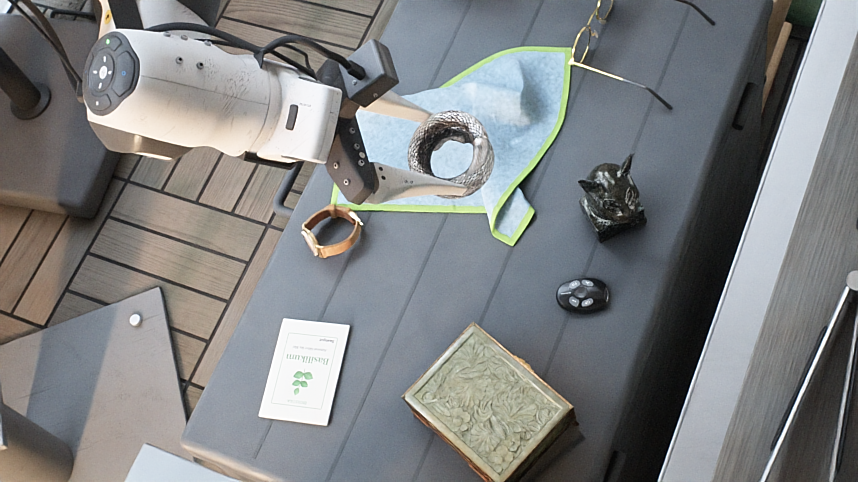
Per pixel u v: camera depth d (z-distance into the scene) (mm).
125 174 2164
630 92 1391
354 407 1284
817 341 849
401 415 1269
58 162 2131
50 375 1992
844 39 1016
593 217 1291
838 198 916
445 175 1389
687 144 1345
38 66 2244
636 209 1238
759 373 867
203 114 964
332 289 1354
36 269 2113
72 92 2198
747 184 1704
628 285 1283
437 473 1232
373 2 2226
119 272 2071
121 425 1923
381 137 1425
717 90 1369
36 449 1801
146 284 2049
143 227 2106
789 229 948
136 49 936
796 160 974
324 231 1391
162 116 950
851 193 916
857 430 835
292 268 1378
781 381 861
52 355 2009
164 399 1928
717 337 920
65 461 1884
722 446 850
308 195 1418
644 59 1408
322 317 1341
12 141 2174
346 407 1286
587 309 1270
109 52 948
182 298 2021
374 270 1354
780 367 866
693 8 1426
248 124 993
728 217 1606
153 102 940
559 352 1265
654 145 1353
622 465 1243
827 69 1006
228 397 1320
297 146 988
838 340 866
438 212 1371
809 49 1018
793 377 861
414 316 1318
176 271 2048
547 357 1265
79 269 2091
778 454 839
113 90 947
